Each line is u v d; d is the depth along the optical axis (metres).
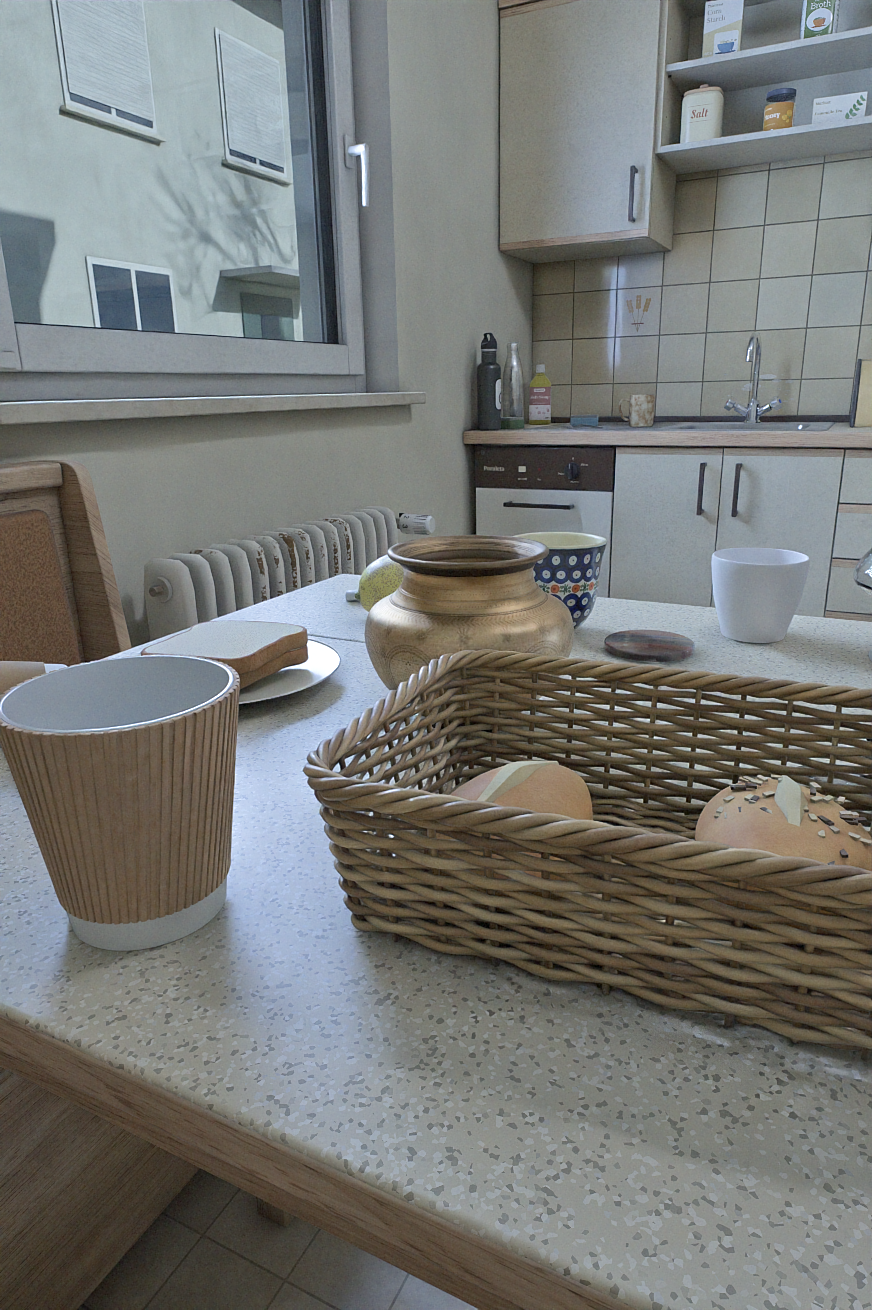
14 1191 0.823
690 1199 0.252
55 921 0.393
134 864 0.351
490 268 2.637
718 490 2.323
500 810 0.311
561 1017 0.326
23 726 0.330
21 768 0.338
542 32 2.437
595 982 0.335
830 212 2.502
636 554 2.478
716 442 2.270
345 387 2.181
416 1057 0.308
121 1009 0.335
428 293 2.307
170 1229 1.037
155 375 1.609
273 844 0.456
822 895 0.270
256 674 0.665
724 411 2.788
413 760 0.447
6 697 0.363
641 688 0.468
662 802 0.473
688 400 2.830
